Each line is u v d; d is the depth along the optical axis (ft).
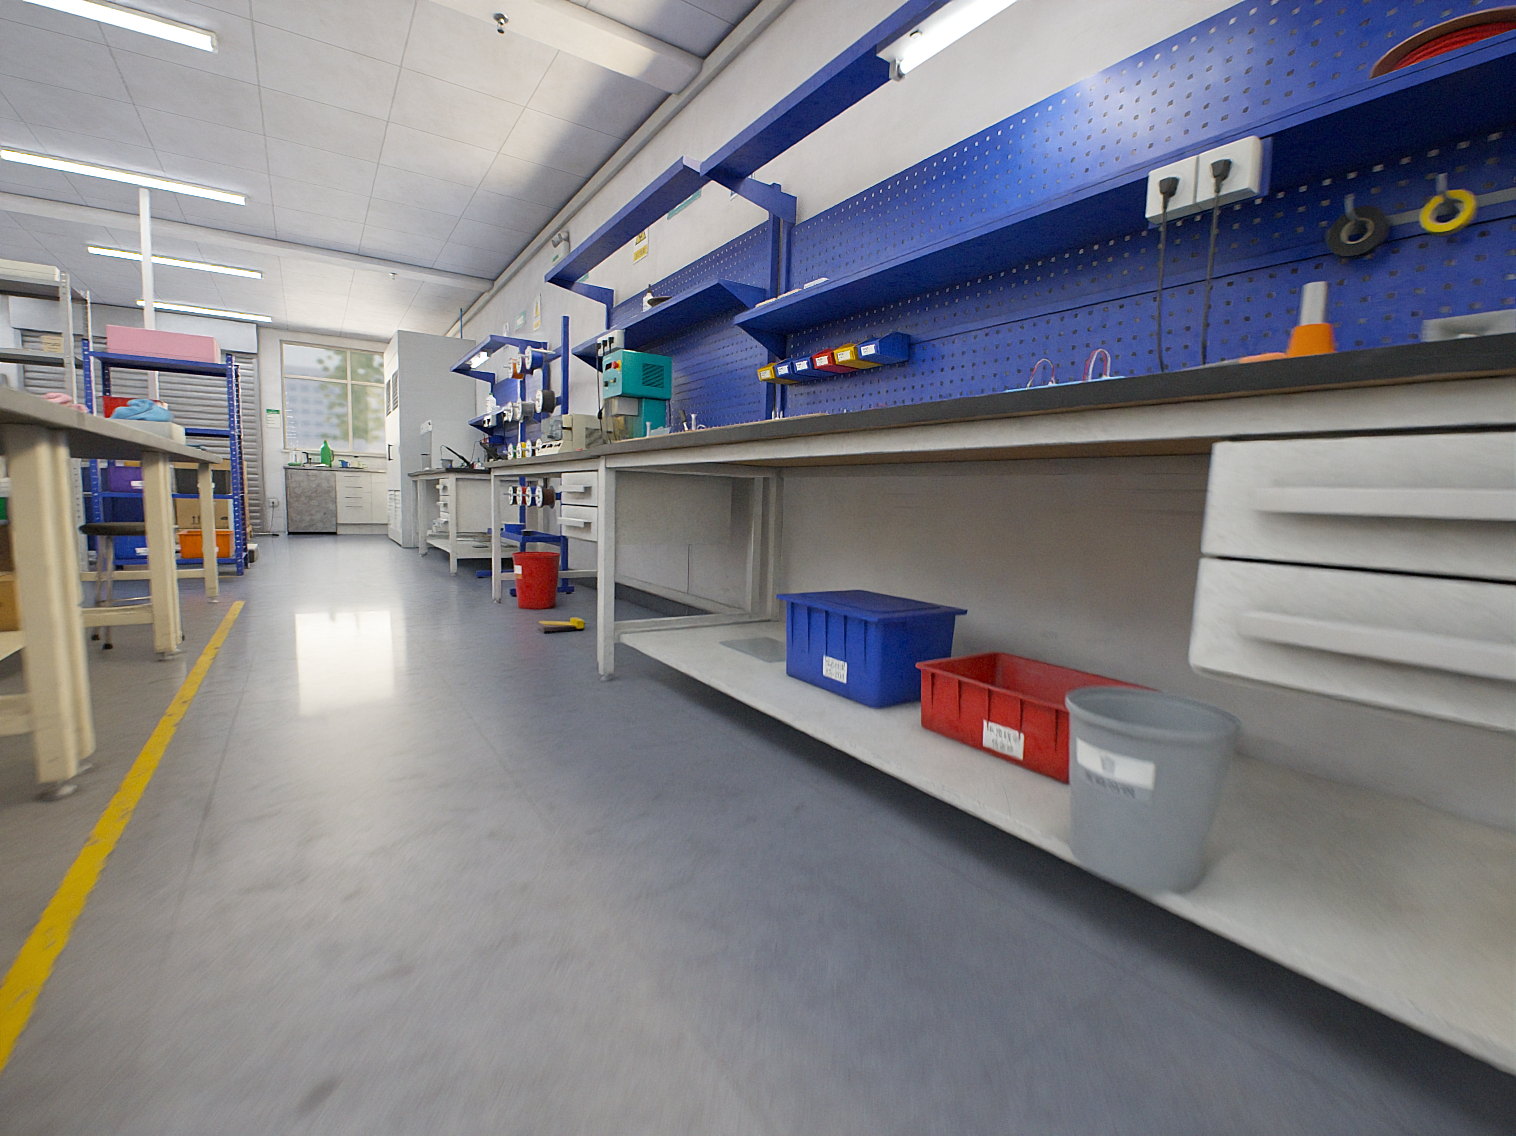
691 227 10.805
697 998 2.821
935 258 5.692
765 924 3.344
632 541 8.339
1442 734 3.755
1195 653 2.503
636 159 12.439
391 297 23.459
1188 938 3.311
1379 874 2.954
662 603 12.160
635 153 12.390
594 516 8.133
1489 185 3.483
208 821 4.098
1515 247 3.321
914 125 6.854
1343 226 3.783
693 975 2.960
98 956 2.860
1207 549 2.455
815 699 5.425
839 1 7.696
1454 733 3.712
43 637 4.155
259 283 22.055
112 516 15.000
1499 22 2.928
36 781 4.495
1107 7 5.151
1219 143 3.770
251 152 13.224
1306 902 2.728
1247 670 2.361
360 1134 2.131
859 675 5.307
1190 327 4.660
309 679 7.242
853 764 5.464
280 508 29.365
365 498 29.593
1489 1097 2.360
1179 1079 2.459
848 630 5.381
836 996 2.861
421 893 3.477
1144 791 2.726
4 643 5.727
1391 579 2.020
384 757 5.228
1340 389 2.112
